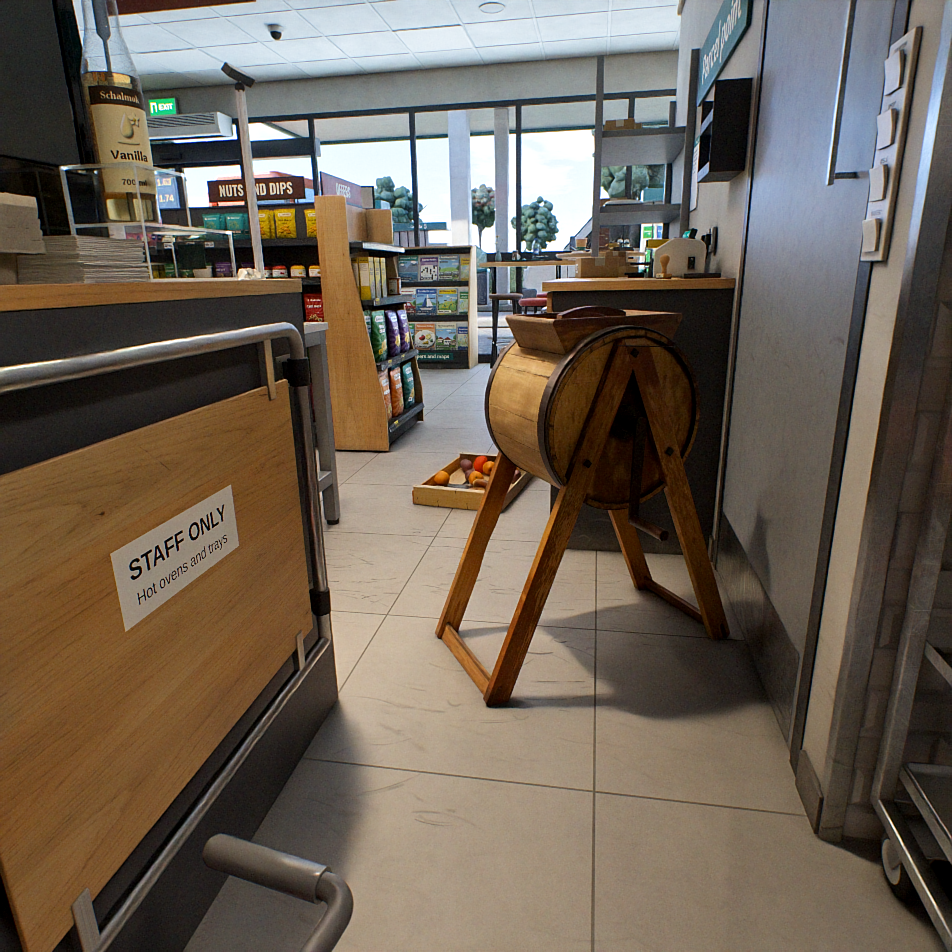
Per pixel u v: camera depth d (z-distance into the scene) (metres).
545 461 1.435
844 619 1.064
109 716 0.754
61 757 0.687
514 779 1.283
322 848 1.137
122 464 0.762
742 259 1.891
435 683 1.591
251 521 1.056
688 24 3.353
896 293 0.916
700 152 2.134
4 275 0.675
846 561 1.064
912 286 0.868
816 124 1.284
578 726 1.429
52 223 0.865
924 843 0.978
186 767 0.904
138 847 0.862
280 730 1.255
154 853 0.857
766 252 1.637
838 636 1.087
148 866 0.837
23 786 0.641
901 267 0.903
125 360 0.750
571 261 6.468
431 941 0.974
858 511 1.022
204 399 0.976
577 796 1.238
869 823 1.112
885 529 0.964
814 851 1.111
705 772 1.291
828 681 1.126
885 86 0.940
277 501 1.141
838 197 1.152
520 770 1.306
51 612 0.668
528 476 3.101
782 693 1.382
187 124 6.851
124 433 0.772
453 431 4.153
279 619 1.163
